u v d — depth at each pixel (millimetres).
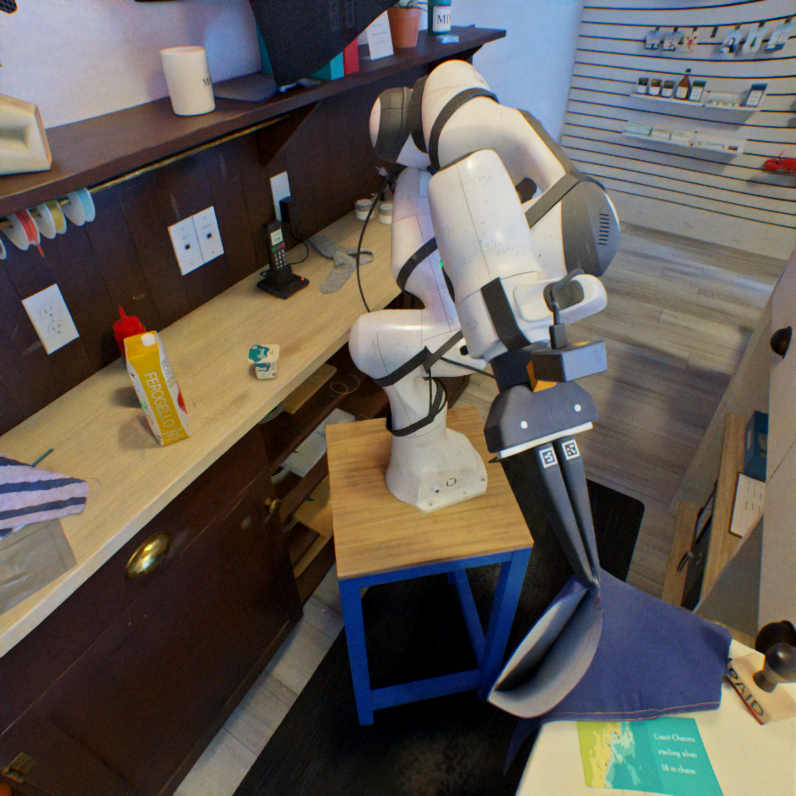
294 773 1334
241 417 1011
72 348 1048
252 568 1242
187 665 1129
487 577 1752
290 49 871
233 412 1022
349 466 1130
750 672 459
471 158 465
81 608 813
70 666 829
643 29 3223
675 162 3525
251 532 1190
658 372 2574
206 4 1071
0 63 797
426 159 829
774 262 3452
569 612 487
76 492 862
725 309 3008
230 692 1332
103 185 877
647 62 3301
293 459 1474
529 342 446
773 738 444
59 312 1000
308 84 1093
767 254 3520
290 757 1361
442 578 1748
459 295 472
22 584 744
